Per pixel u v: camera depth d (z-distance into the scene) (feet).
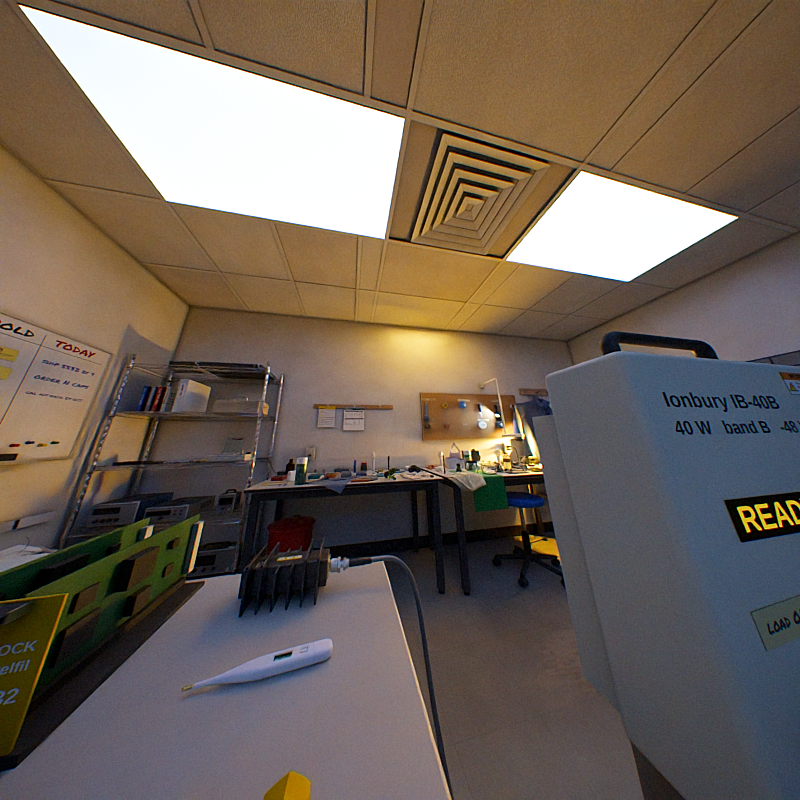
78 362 4.241
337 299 6.903
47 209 3.759
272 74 2.675
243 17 2.323
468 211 4.360
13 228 3.398
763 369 0.662
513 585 4.635
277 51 2.528
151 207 4.143
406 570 1.192
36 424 3.710
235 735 0.546
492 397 8.330
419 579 4.902
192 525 1.203
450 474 5.533
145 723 0.574
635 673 0.498
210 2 2.241
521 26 2.405
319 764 0.494
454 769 2.055
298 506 6.045
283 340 7.372
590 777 1.990
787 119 3.145
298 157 3.446
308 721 0.571
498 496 4.969
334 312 7.585
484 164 3.594
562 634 3.446
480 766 2.071
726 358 5.786
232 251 5.118
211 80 2.703
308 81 2.732
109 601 0.793
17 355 3.468
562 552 0.702
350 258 5.381
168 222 4.426
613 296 7.026
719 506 0.475
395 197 4.044
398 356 8.096
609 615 0.552
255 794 0.454
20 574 0.735
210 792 0.457
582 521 0.624
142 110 2.933
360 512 6.314
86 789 0.465
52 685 0.627
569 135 3.277
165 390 5.438
